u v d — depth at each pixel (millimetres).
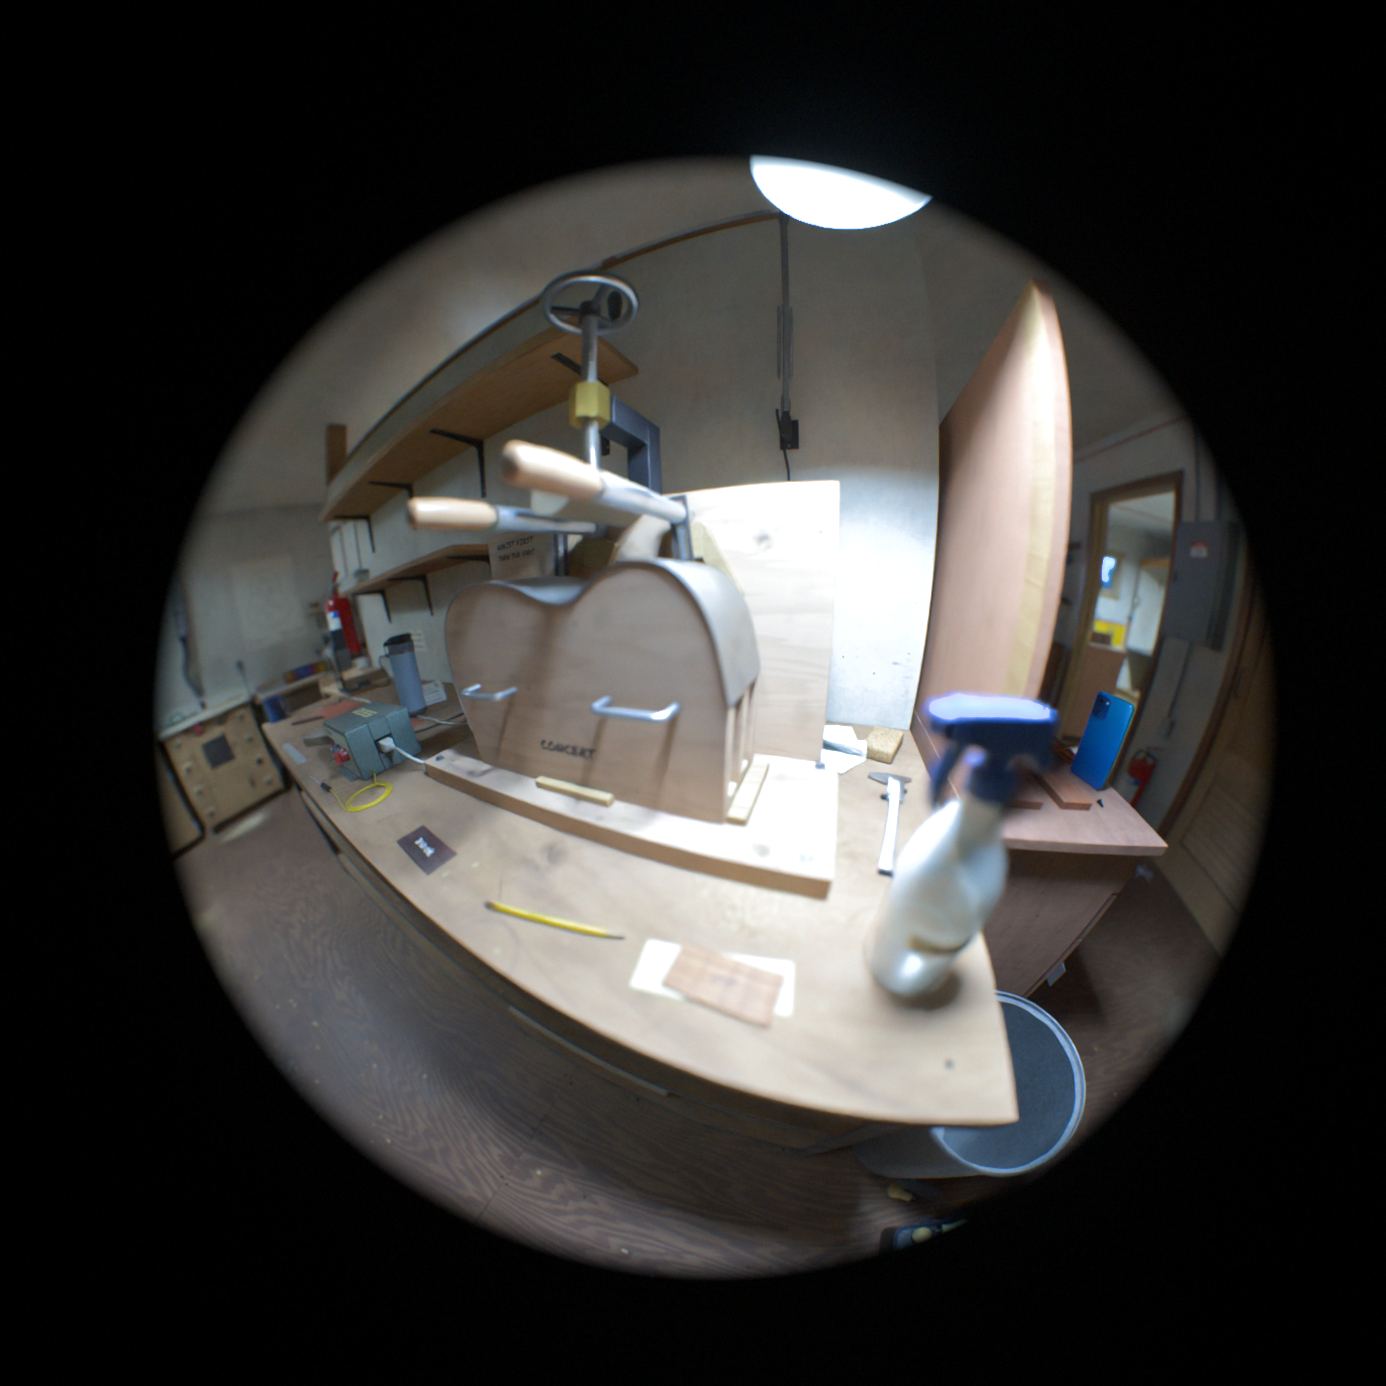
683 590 309
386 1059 554
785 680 504
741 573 465
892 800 474
